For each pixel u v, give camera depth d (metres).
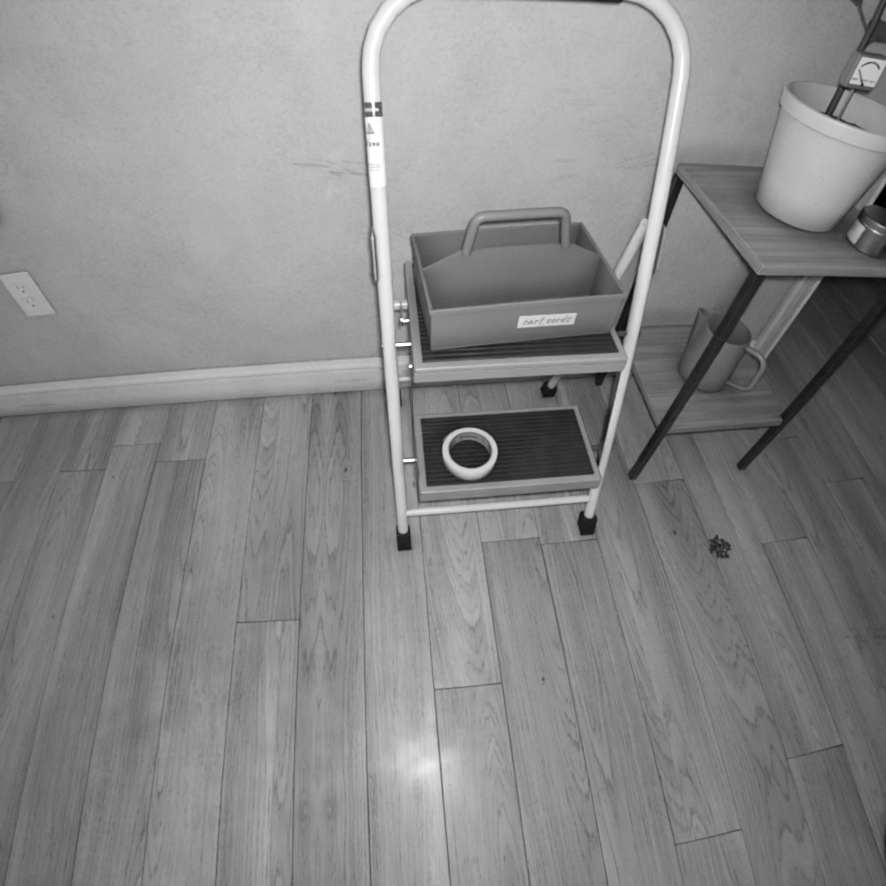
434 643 0.931
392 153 0.819
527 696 0.874
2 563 1.006
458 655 0.917
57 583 0.985
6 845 0.702
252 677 0.890
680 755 0.807
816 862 0.692
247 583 0.997
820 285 1.598
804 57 0.705
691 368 1.024
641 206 0.933
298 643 0.930
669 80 0.741
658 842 0.730
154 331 1.087
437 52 0.696
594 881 0.702
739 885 0.683
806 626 0.932
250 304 1.054
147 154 0.773
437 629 0.946
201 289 1.009
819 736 0.810
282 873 0.710
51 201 0.812
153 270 0.958
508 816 0.762
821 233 0.711
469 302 0.795
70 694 0.857
